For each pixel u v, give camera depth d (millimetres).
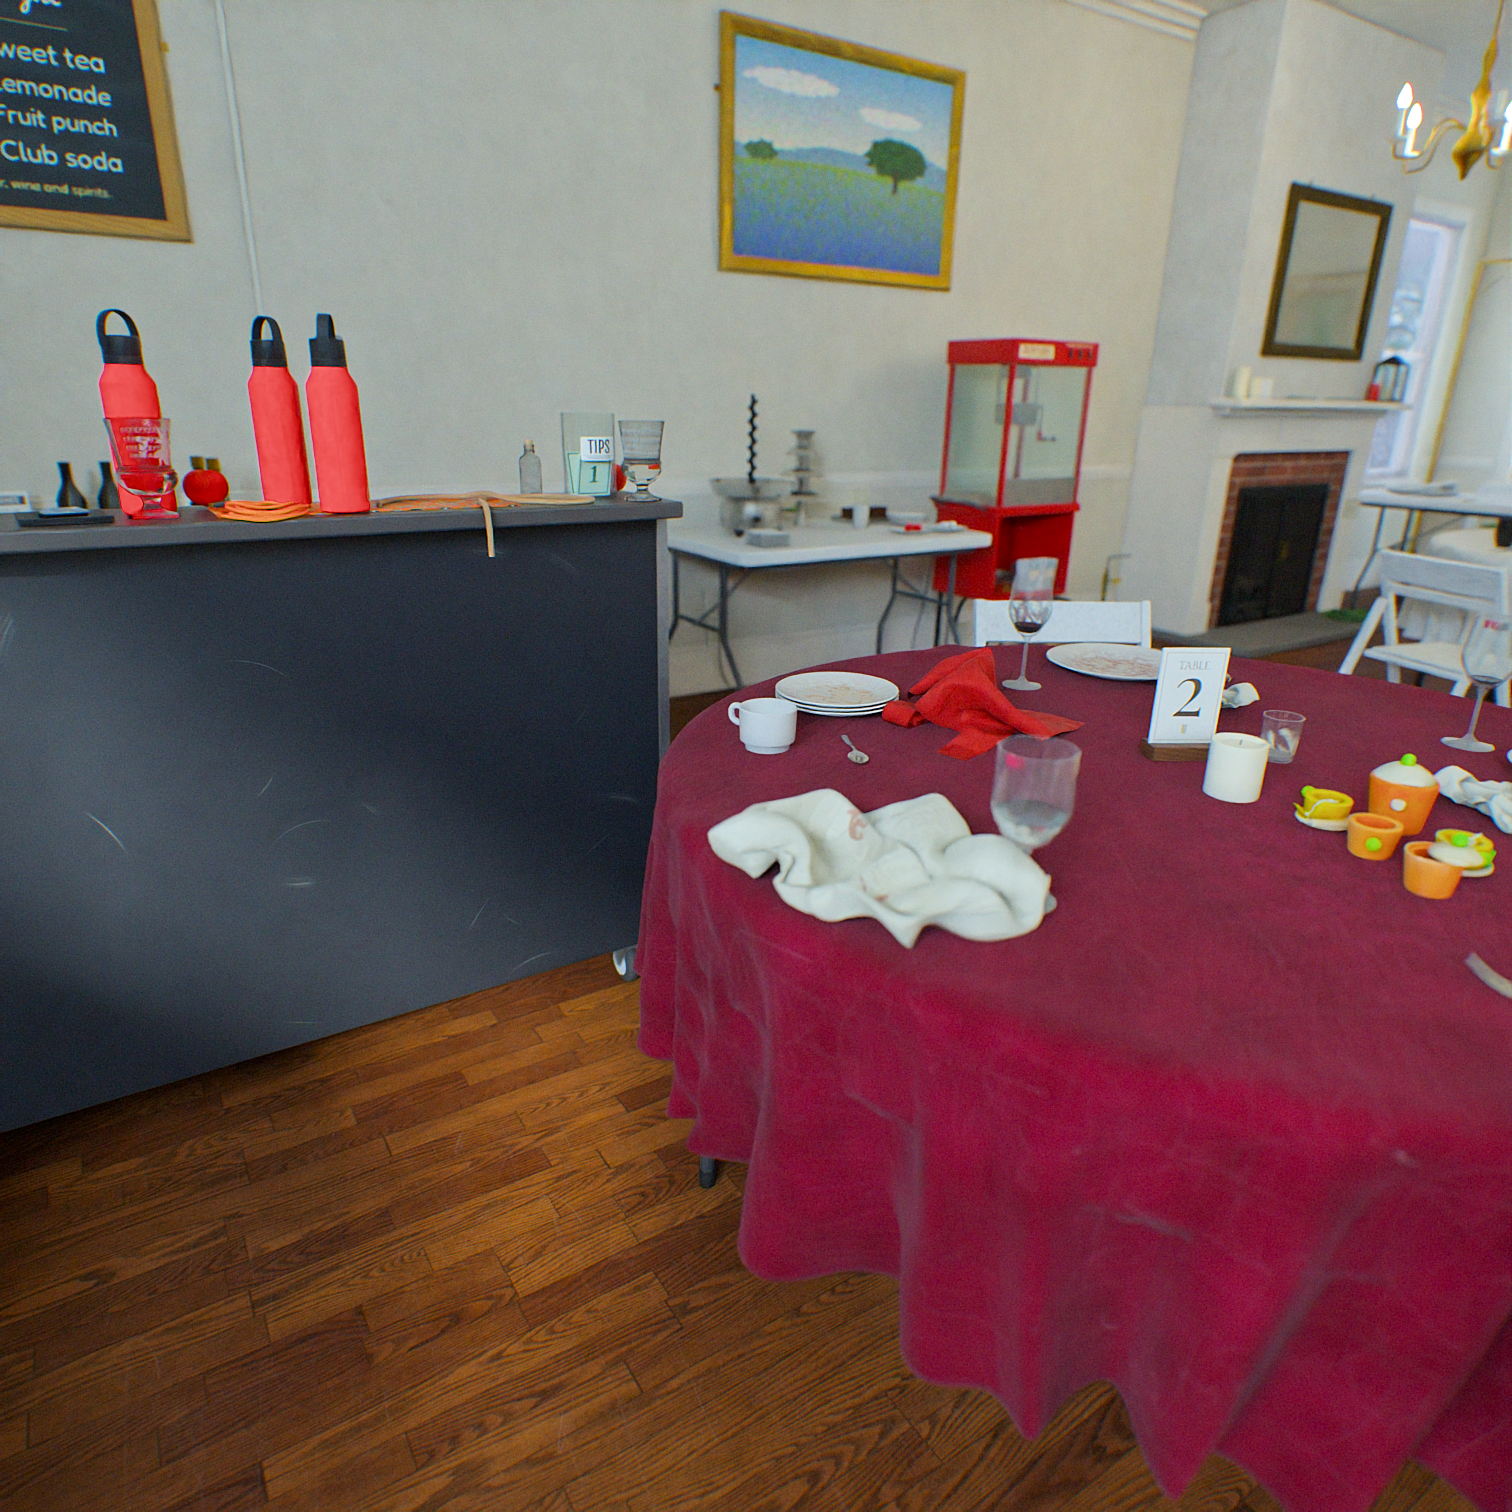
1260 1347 781
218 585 1531
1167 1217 809
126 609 1475
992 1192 877
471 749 1831
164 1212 1618
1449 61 5514
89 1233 1575
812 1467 1251
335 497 1538
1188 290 5244
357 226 3264
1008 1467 1256
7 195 2776
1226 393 5204
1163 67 4928
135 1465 1239
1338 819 1235
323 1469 1238
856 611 4877
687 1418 1308
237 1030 1748
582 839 2016
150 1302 1459
